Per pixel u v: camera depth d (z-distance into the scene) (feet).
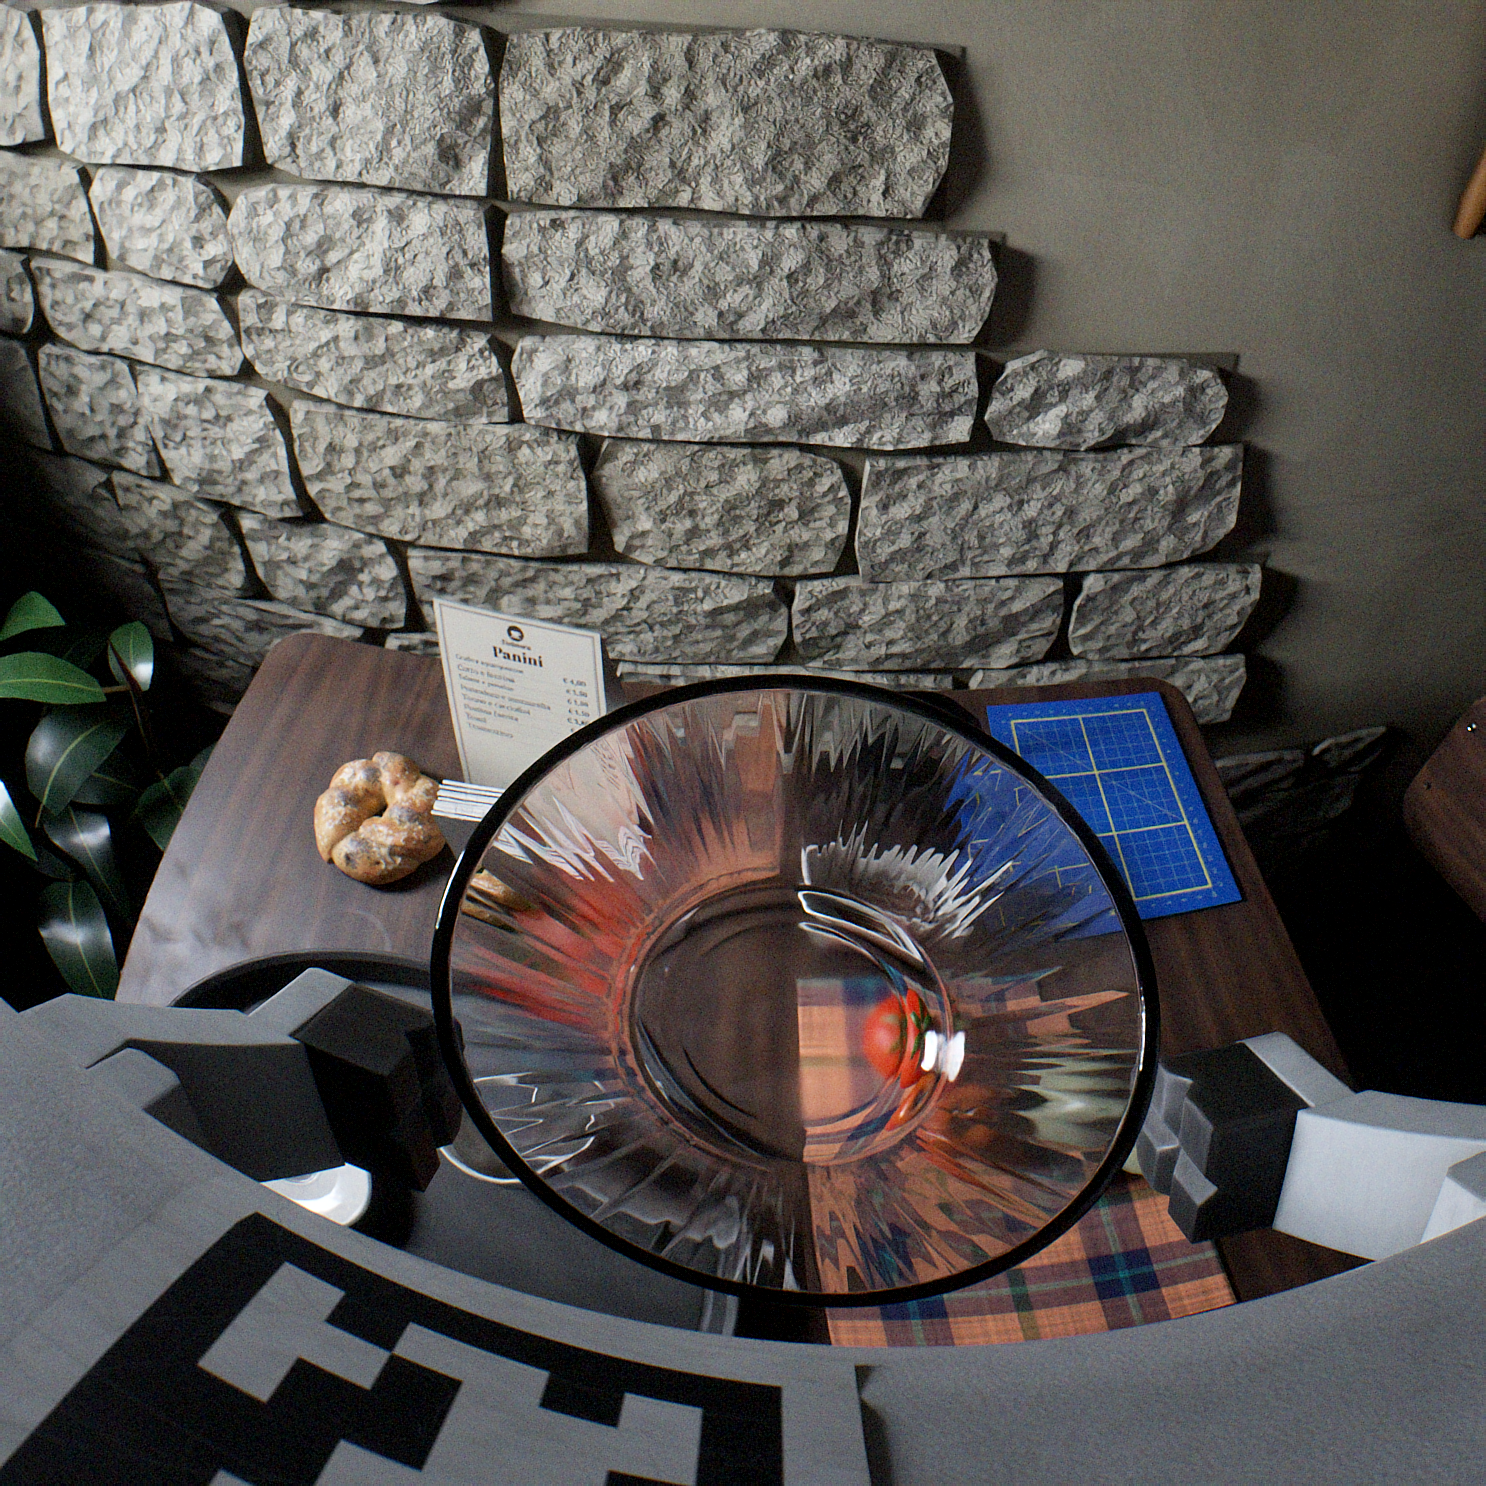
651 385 1.701
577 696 1.320
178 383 1.494
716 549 1.864
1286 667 2.378
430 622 1.802
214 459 1.554
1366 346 2.045
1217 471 2.032
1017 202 1.768
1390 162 1.904
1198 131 1.794
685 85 1.556
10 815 0.531
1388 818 2.884
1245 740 2.468
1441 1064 2.202
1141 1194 0.725
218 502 1.622
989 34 1.660
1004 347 1.859
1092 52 1.706
